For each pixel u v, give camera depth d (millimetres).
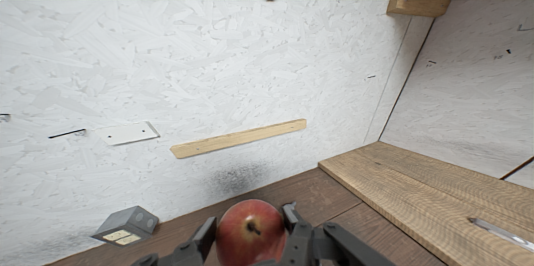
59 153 204
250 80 255
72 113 187
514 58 278
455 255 216
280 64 261
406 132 497
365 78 370
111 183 257
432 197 316
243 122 297
